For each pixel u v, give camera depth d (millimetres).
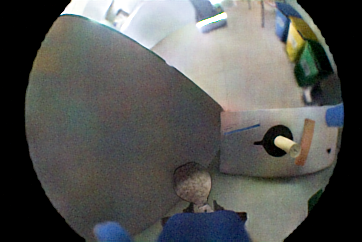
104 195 83
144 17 1142
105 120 107
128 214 102
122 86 129
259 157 318
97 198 72
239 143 376
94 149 89
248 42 836
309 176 130
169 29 1554
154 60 188
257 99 801
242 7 802
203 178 196
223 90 1014
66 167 51
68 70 58
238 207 180
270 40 670
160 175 186
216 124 675
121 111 128
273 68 694
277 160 269
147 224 125
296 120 237
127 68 135
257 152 327
